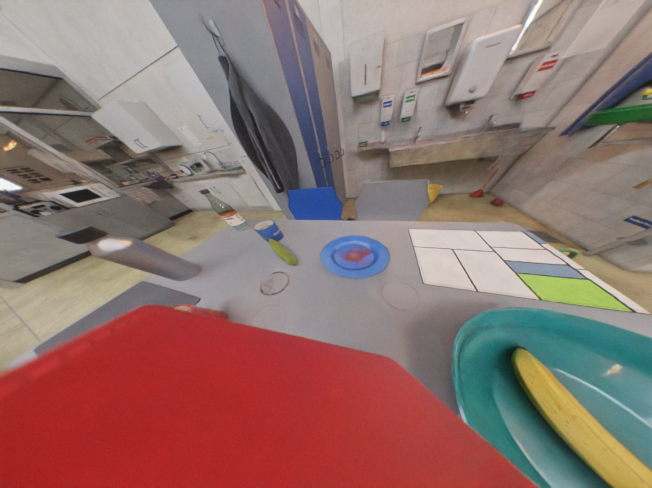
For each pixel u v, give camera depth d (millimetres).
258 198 2291
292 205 995
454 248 368
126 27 1357
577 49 948
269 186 1220
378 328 246
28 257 1748
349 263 377
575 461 130
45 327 1122
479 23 952
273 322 283
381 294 296
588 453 121
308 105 879
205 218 2747
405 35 1055
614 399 152
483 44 931
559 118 1170
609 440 122
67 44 1573
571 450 134
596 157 952
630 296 707
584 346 171
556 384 151
